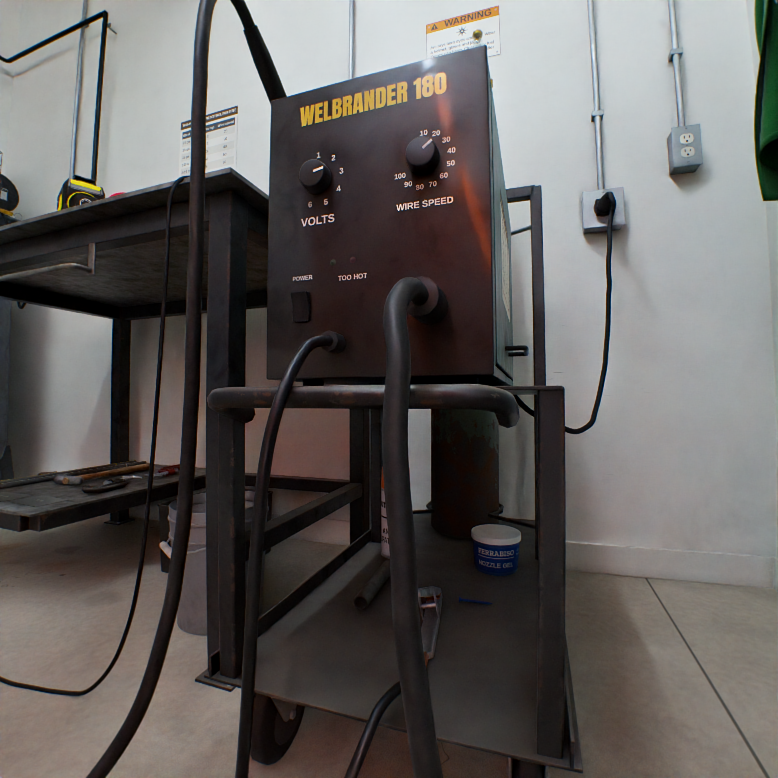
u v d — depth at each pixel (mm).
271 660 545
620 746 577
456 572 832
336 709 456
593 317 1218
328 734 611
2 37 2110
